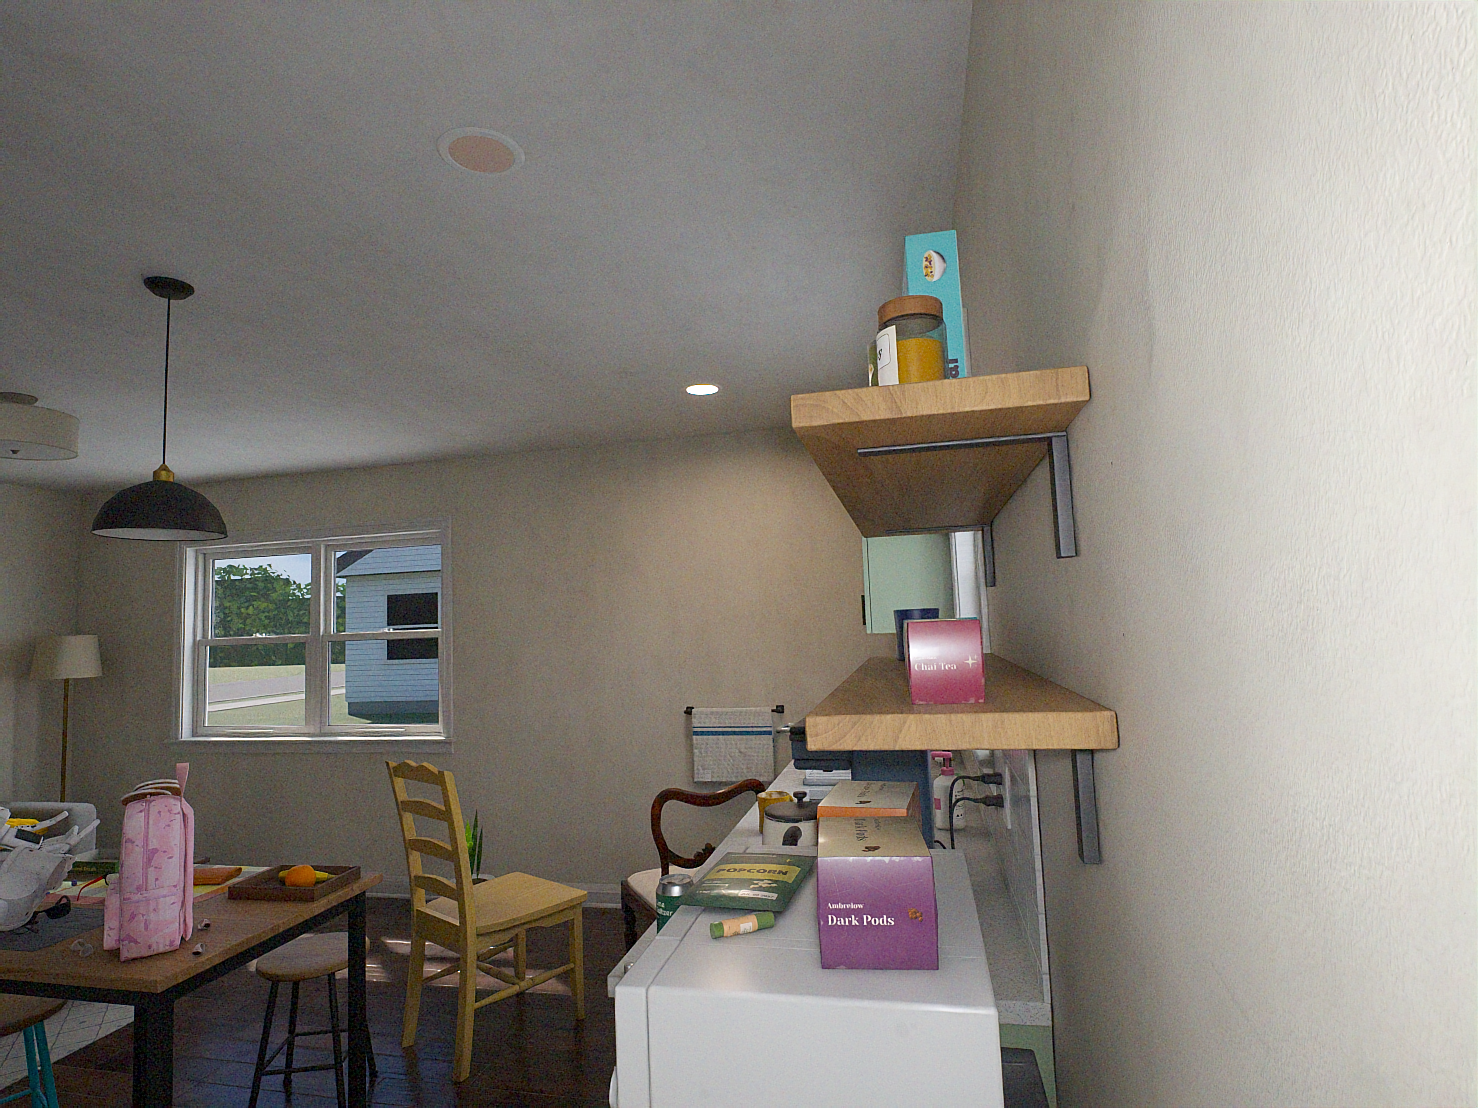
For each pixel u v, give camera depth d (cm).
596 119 153.8
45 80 136.4
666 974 71.5
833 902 71.5
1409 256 23.5
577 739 417.4
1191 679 44.7
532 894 293.7
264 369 287.4
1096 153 58.1
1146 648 53.2
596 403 348.5
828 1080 65.1
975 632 70.8
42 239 189.5
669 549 414.6
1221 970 42.5
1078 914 83.5
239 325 246.5
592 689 417.8
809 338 278.5
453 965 290.4
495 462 441.5
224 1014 302.2
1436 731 23.6
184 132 152.2
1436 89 21.8
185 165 162.7
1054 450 74.1
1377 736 26.7
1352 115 25.9
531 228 194.6
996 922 134.1
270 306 233.5
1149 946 56.6
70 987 168.0
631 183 176.6
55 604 487.1
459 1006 256.7
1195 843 45.6
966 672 70.6
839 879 71.7
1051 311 78.9
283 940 194.8
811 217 194.7
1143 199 48.0
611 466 425.7
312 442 396.9
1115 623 61.0
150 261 202.9
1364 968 28.3
